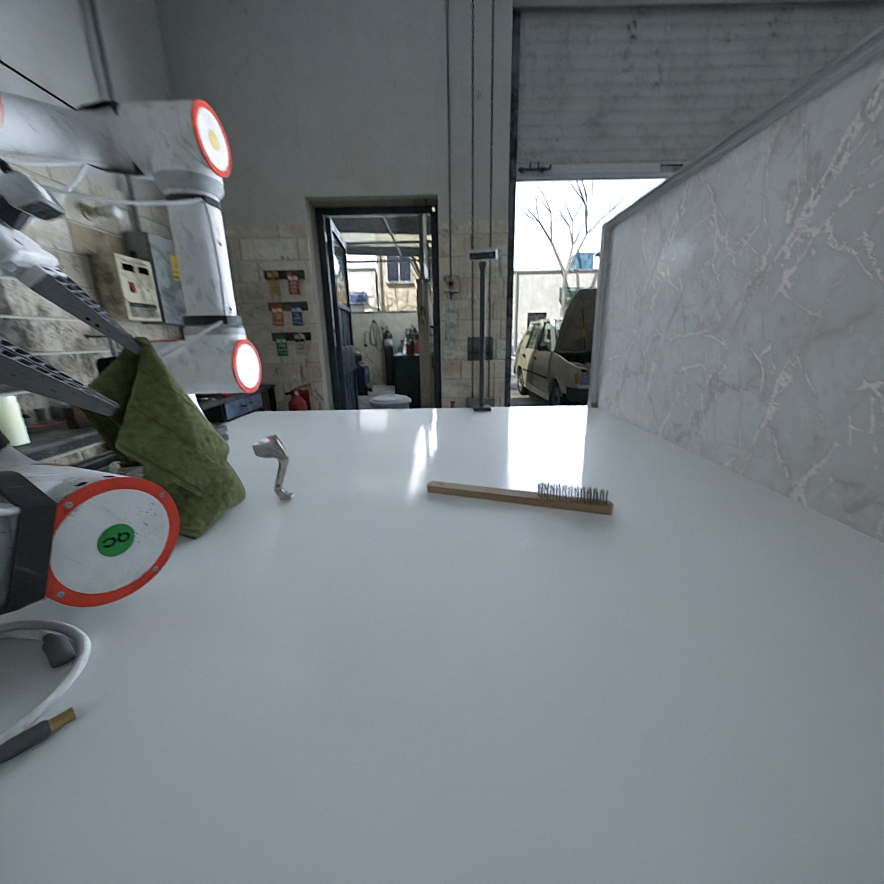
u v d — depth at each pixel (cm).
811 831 19.7
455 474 71.5
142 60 215.7
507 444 90.4
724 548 45.4
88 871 18.8
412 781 22.3
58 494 32.0
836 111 50.5
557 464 75.8
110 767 23.4
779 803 20.9
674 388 87.5
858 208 48.0
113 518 34.5
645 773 22.4
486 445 90.0
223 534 51.2
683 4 240.2
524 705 26.7
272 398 282.8
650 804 21.0
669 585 39.0
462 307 272.8
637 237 103.1
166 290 209.6
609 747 23.9
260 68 237.0
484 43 234.6
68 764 23.6
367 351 952.6
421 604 37.0
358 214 278.2
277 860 19.0
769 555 43.8
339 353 311.5
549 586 39.2
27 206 36.9
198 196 71.3
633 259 105.5
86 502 32.5
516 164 260.8
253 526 53.2
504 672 29.3
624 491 62.3
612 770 22.6
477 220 258.4
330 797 21.6
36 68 157.8
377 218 622.3
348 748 24.2
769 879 18.0
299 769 23.0
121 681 29.3
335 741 24.6
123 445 44.7
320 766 23.2
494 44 234.8
